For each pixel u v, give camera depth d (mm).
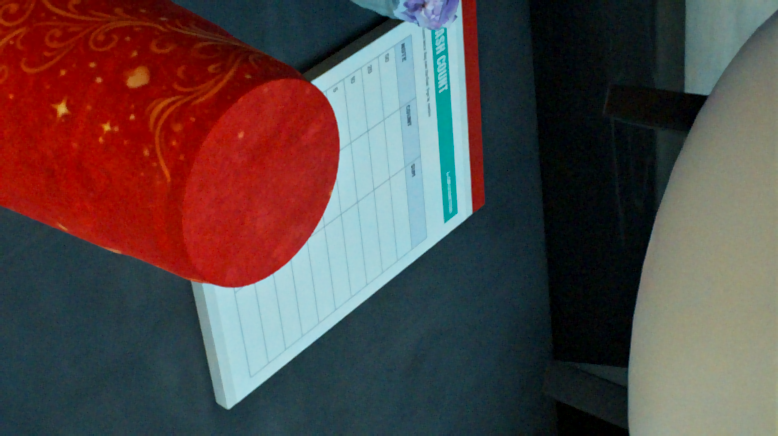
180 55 296
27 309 413
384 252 536
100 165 293
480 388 648
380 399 583
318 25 469
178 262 296
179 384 479
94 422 452
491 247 610
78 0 312
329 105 309
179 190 283
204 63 293
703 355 131
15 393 421
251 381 499
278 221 309
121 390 457
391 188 524
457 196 562
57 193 304
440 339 604
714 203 133
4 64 308
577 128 587
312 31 468
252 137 293
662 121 161
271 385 520
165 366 470
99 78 296
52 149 300
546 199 627
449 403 630
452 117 539
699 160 137
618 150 578
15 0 315
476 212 590
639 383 140
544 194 626
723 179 133
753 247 127
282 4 452
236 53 298
